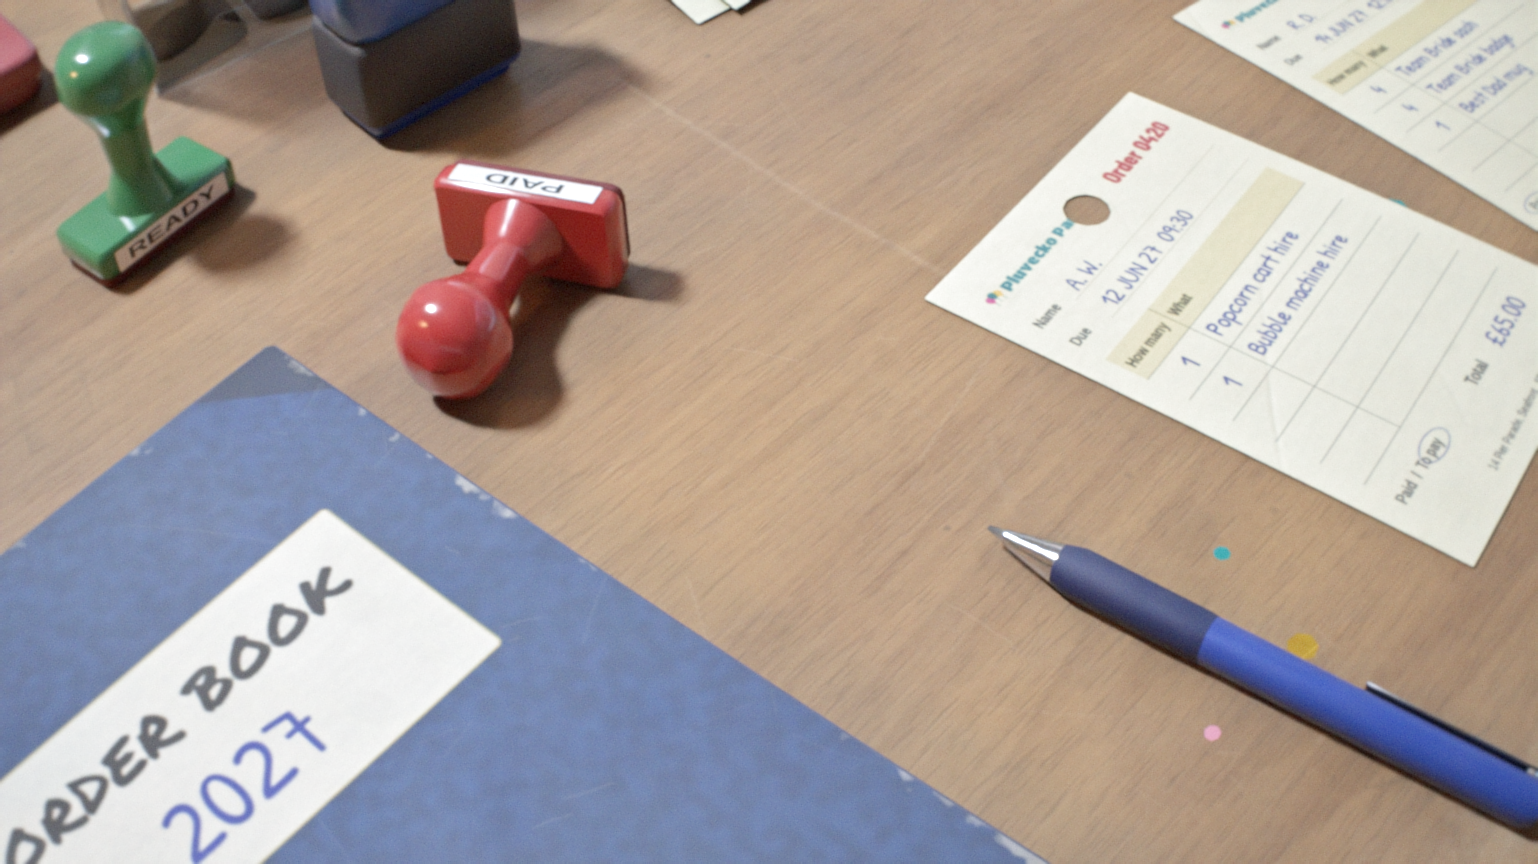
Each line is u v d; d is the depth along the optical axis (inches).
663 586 14.96
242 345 17.36
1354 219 17.81
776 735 13.08
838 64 20.15
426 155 19.37
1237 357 16.47
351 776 12.97
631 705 13.34
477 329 15.93
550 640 13.80
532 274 17.25
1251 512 15.17
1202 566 14.79
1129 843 12.97
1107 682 14.02
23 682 13.69
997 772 13.49
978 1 20.96
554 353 17.02
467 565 14.38
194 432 15.62
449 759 13.05
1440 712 13.57
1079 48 20.18
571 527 15.47
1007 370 16.54
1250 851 12.84
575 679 13.53
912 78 19.89
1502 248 17.45
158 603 14.23
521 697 13.43
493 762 13.02
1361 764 13.29
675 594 14.89
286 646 13.86
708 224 18.25
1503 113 19.03
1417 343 16.49
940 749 13.67
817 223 18.17
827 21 20.79
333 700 13.48
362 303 17.69
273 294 17.88
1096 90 19.59
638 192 18.68
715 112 19.61
